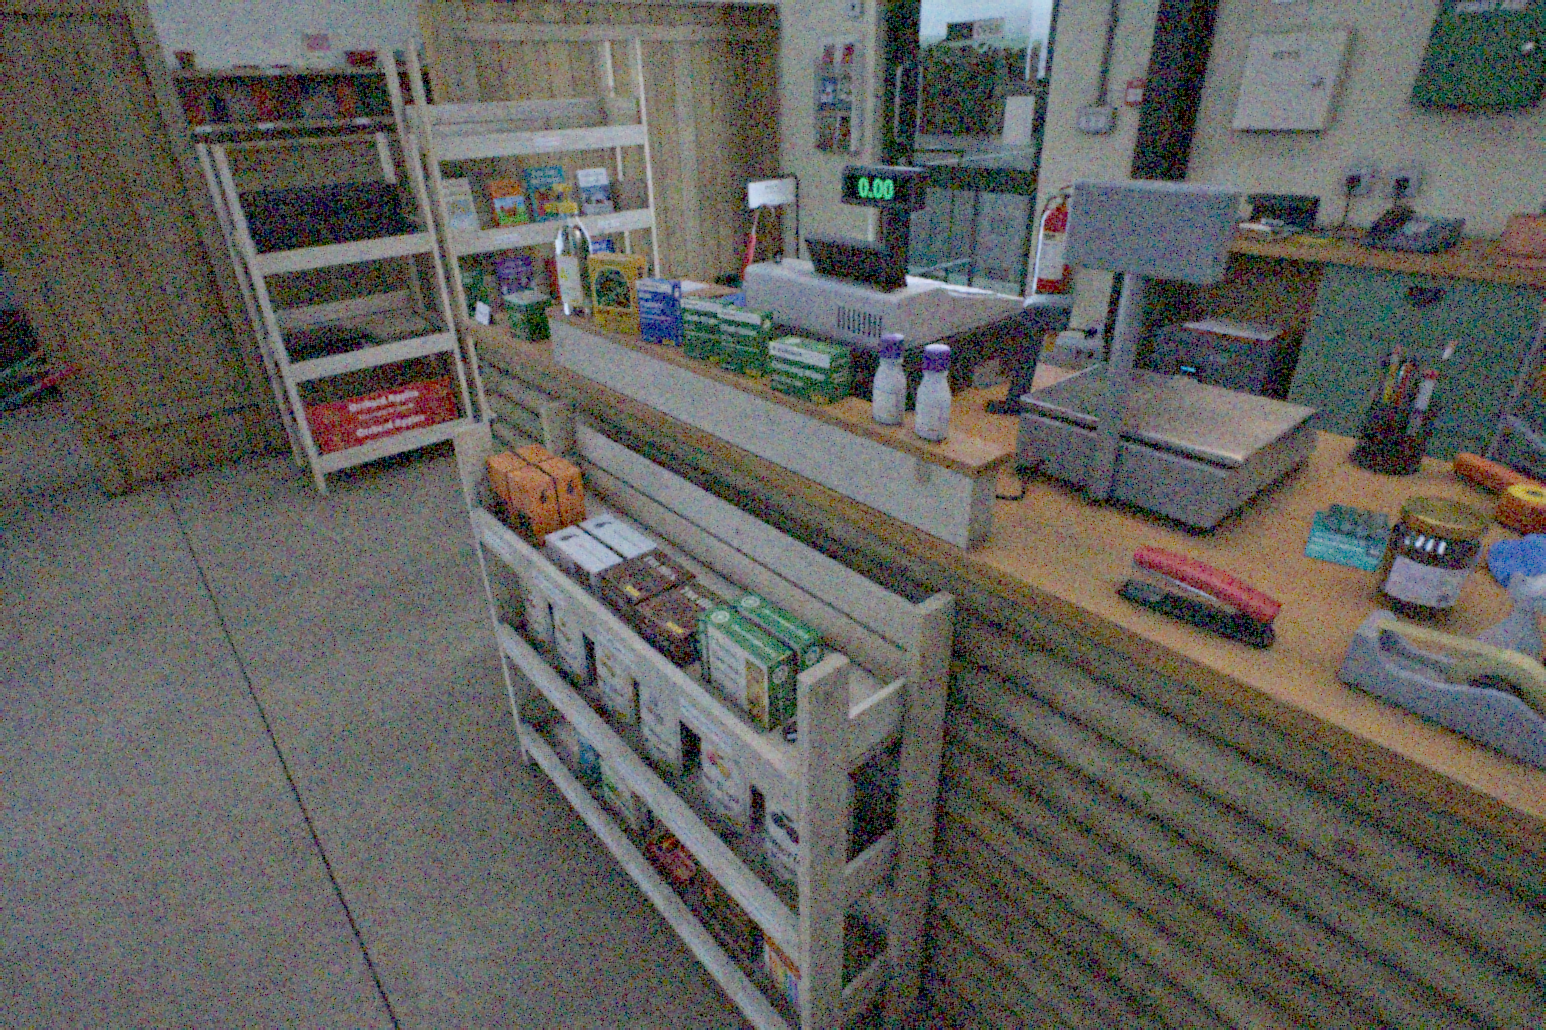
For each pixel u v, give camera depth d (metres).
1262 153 3.044
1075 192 0.949
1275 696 0.742
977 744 1.102
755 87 4.692
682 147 4.521
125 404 3.296
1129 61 3.295
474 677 2.243
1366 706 0.724
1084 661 0.923
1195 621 0.834
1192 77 3.129
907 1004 1.361
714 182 4.730
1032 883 1.124
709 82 4.493
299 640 2.424
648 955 1.509
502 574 1.713
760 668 1.033
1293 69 2.828
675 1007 1.422
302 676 2.272
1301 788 0.789
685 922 1.419
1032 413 1.143
